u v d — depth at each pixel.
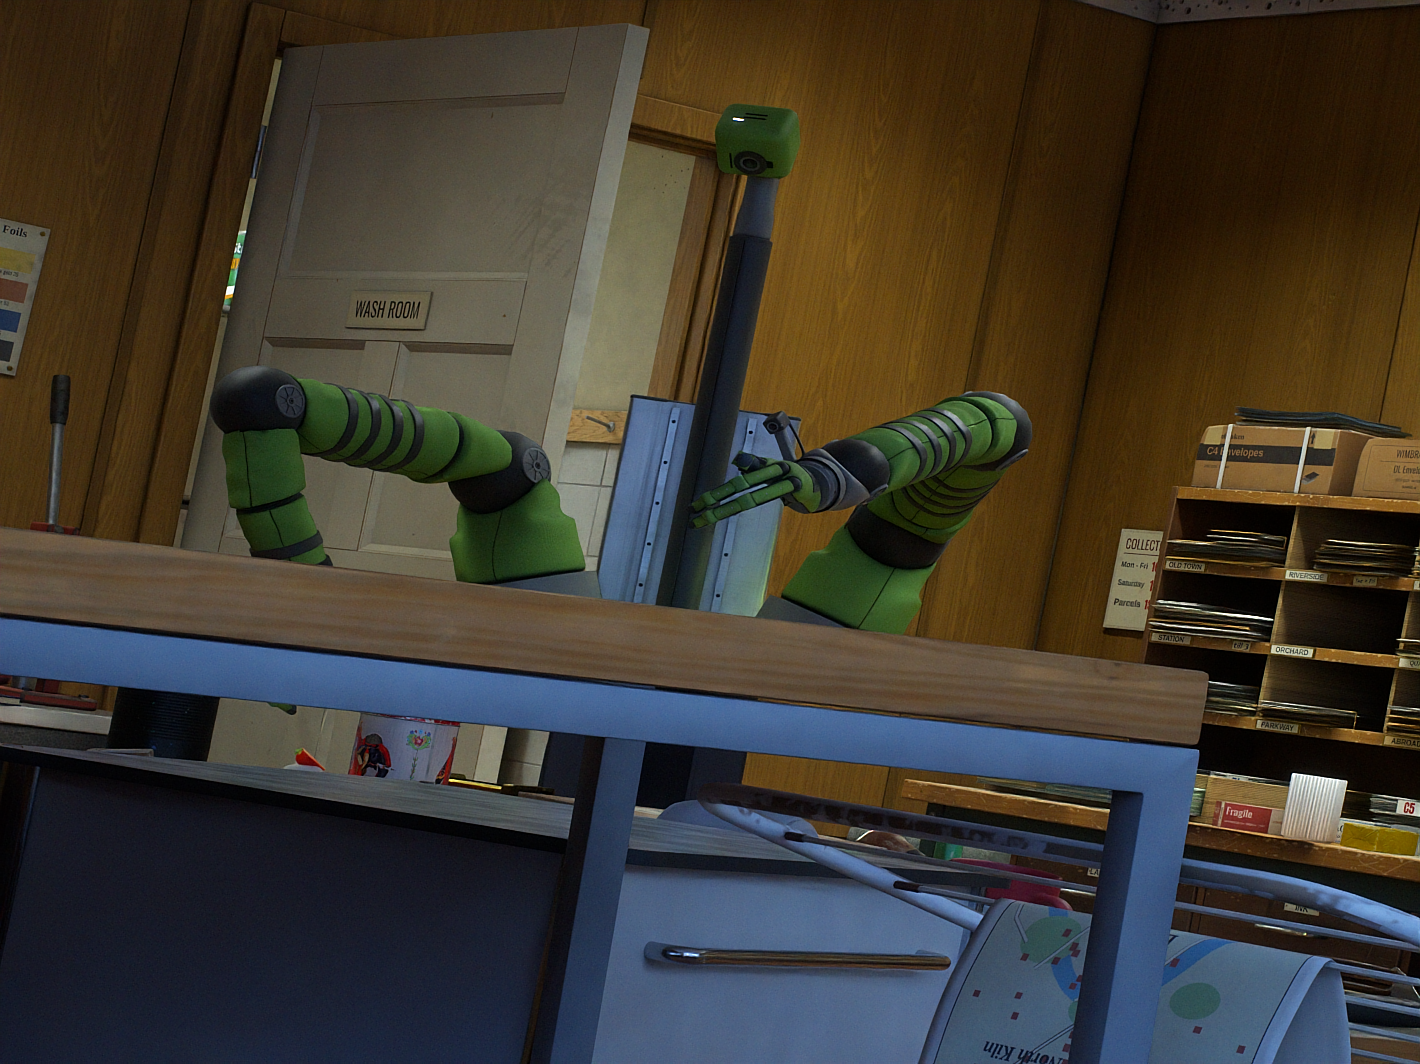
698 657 1.489
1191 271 7.228
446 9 6.559
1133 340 7.317
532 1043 2.063
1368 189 6.912
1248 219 7.136
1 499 6.171
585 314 5.674
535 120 5.827
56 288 6.197
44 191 6.174
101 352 6.249
